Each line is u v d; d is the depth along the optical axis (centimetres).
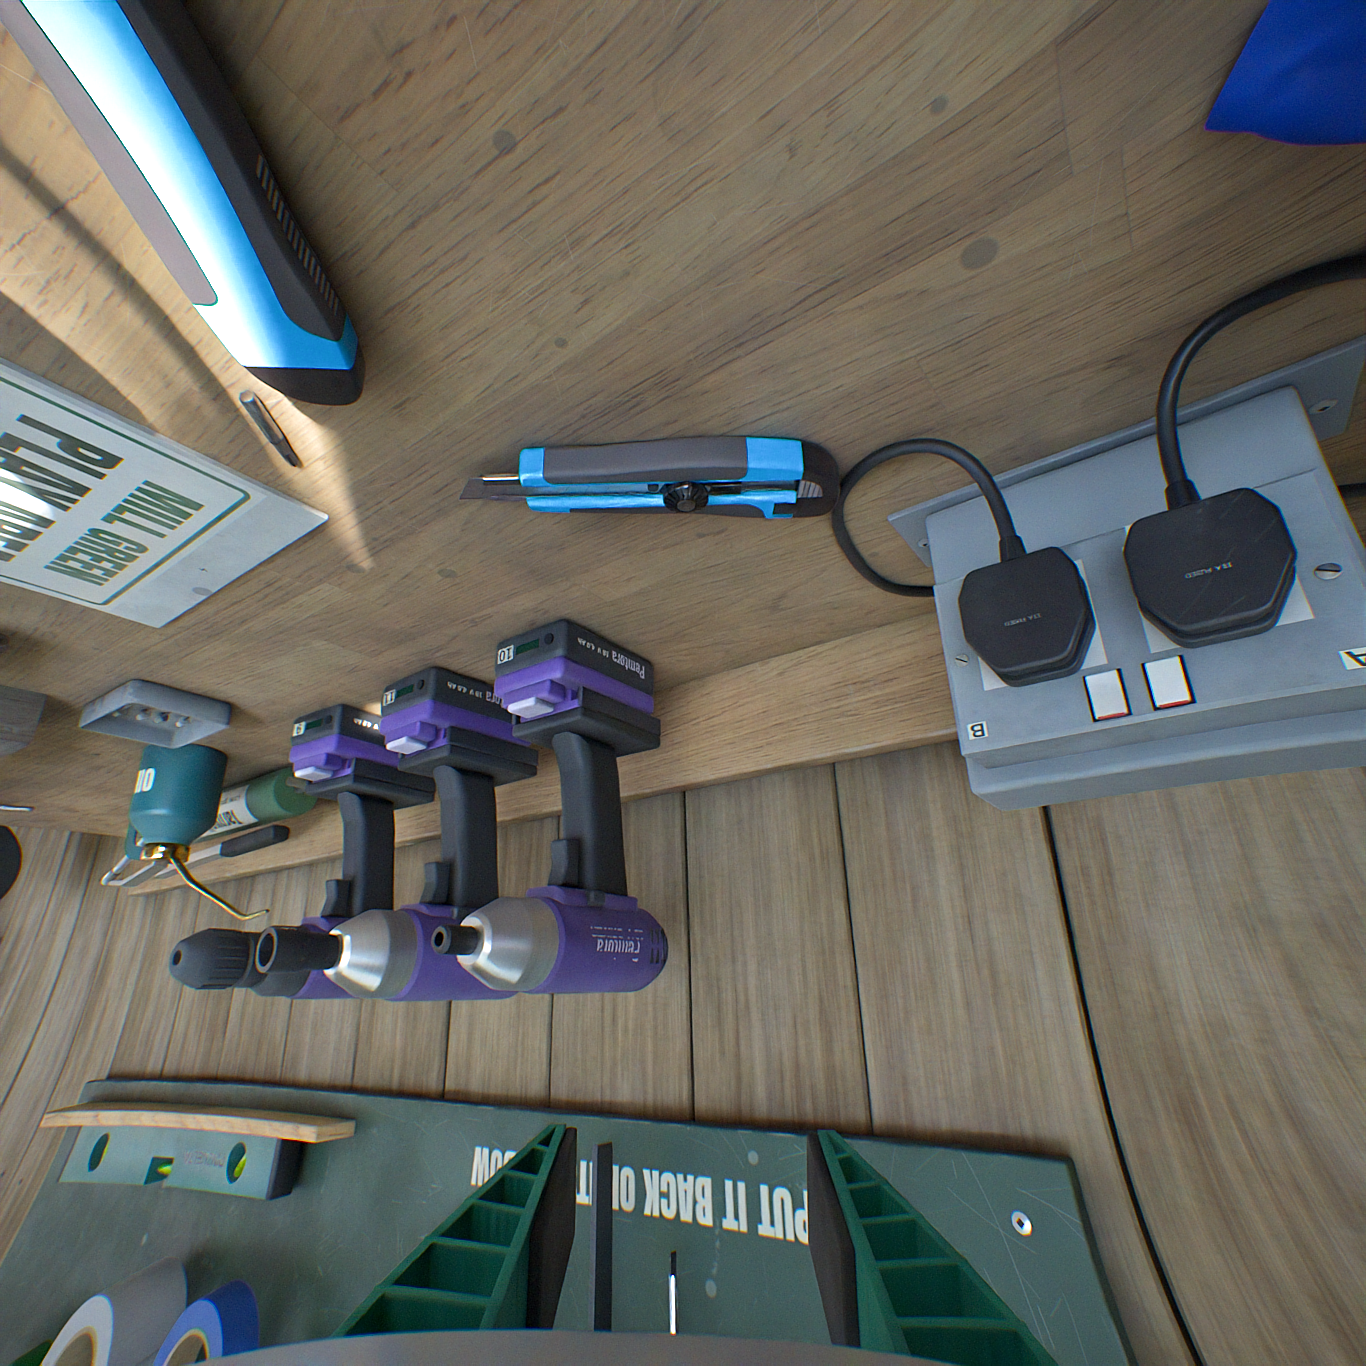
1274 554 28.0
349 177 26.0
